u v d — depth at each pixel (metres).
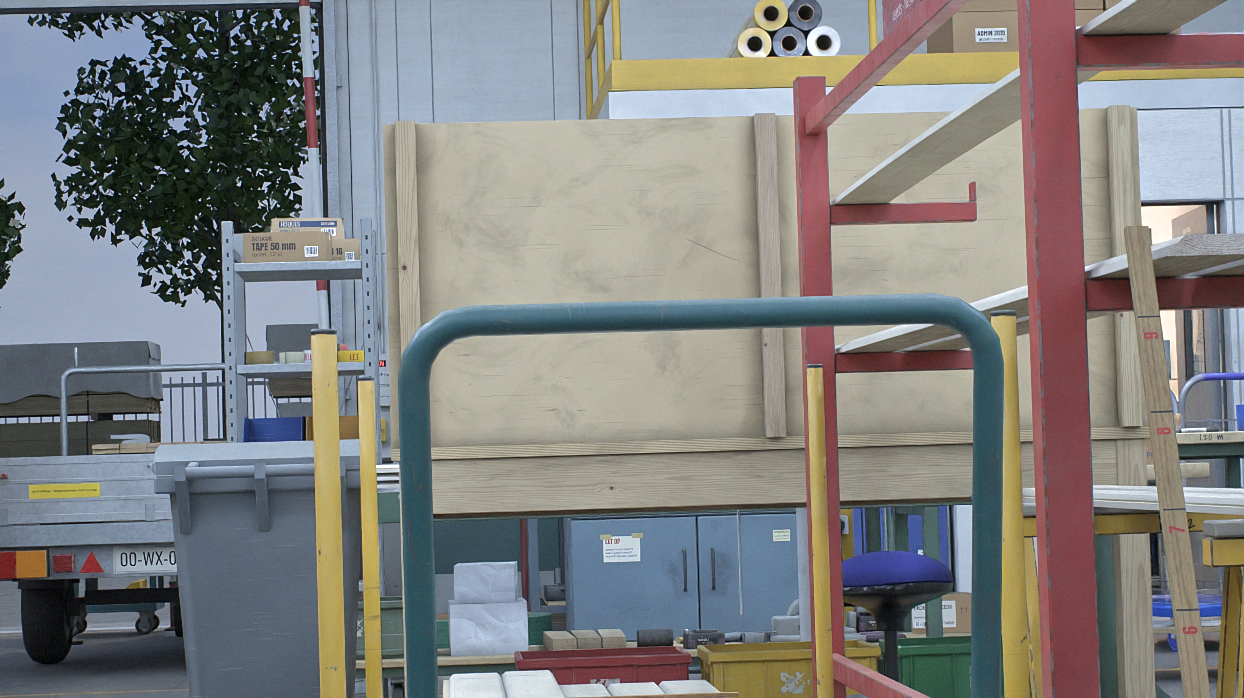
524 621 8.229
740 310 2.823
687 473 6.174
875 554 5.937
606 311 2.815
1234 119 13.639
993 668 2.913
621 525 9.861
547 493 6.152
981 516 2.882
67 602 12.957
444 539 15.994
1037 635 5.209
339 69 16.074
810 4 13.822
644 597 9.855
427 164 6.191
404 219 6.134
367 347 9.862
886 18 4.753
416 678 2.872
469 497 6.141
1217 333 13.766
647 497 6.166
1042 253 3.398
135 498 11.925
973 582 2.905
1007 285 6.261
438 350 2.816
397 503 8.043
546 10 16.165
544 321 2.809
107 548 11.977
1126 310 3.419
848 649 6.432
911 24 4.327
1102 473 6.233
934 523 8.142
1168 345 15.378
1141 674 6.216
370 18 16.098
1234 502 4.103
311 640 6.247
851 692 6.439
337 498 3.256
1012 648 3.295
